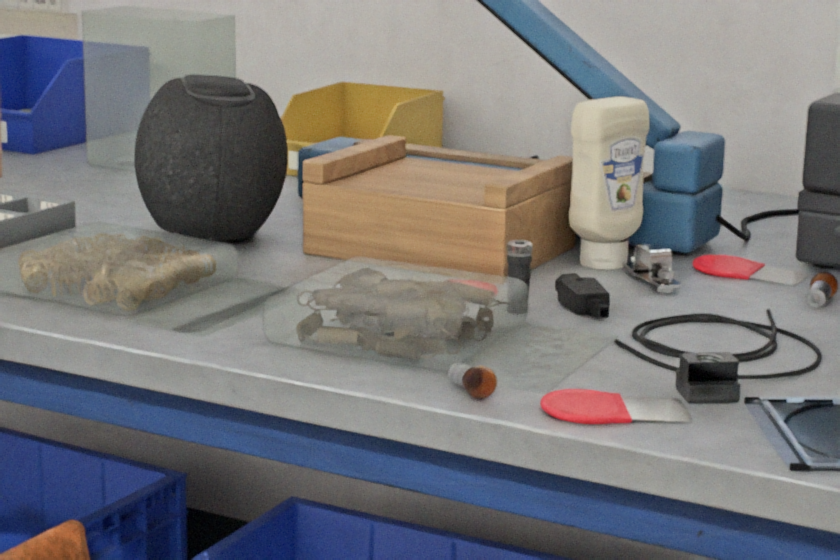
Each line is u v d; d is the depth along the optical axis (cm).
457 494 119.7
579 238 162.2
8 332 131.7
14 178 183.4
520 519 208.9
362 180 154.1
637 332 132.8
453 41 199.0
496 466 117.7
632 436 110.3
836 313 139.1
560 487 115.7
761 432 111.6
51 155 196.0
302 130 193.7
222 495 230.3
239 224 154.2
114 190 178.7
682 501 111.6
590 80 157.4
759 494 105.1
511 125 197.8
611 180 148.6
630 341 130.5
